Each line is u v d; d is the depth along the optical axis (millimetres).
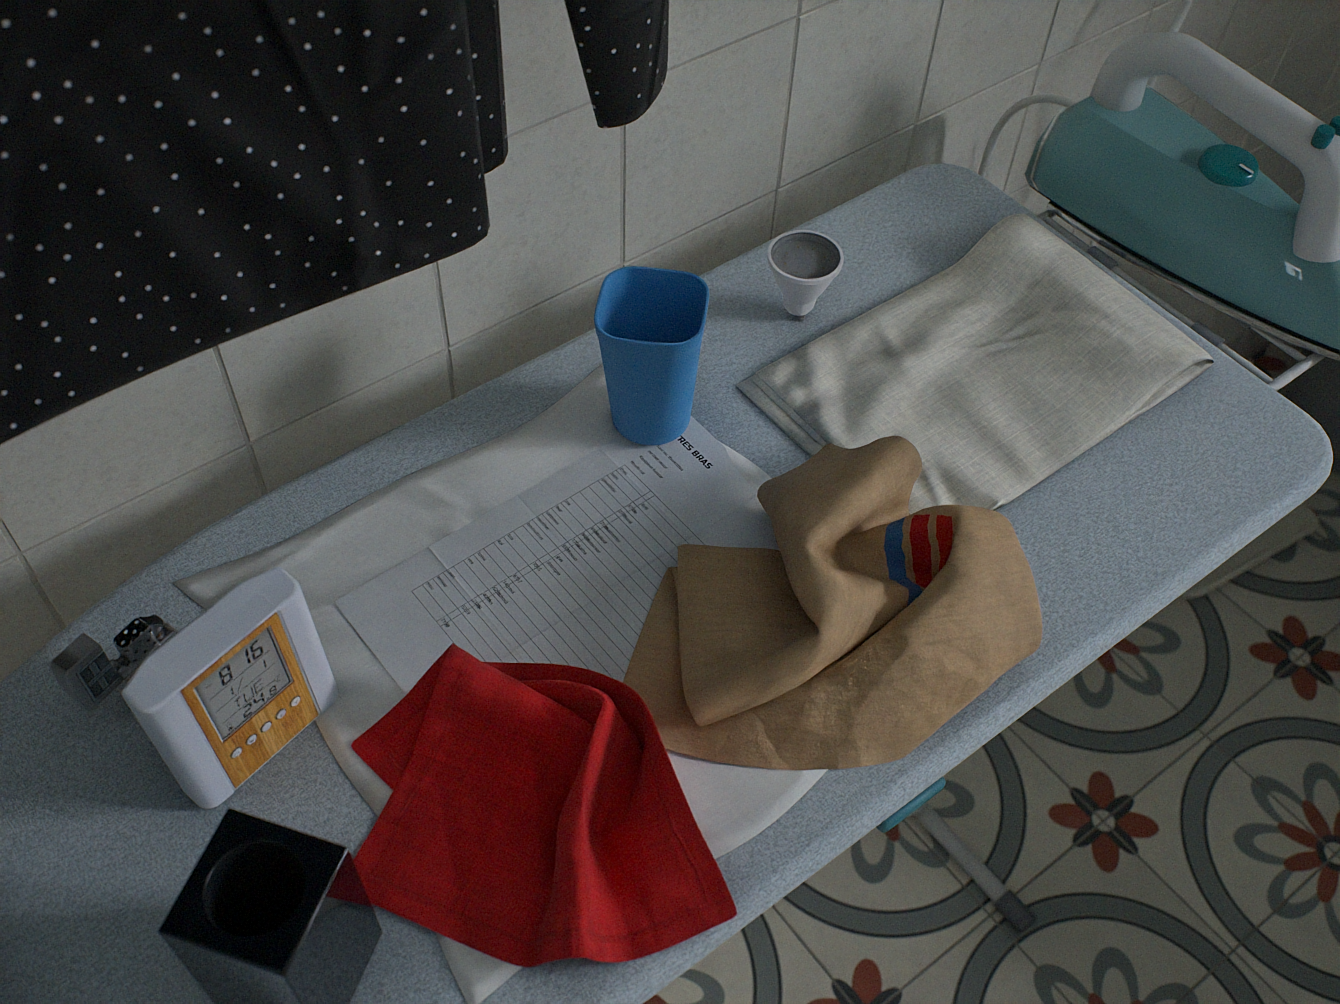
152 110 514
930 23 1007
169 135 525
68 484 779
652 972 626
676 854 637
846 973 1498
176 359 598
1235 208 922
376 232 610
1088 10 1135
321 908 539
